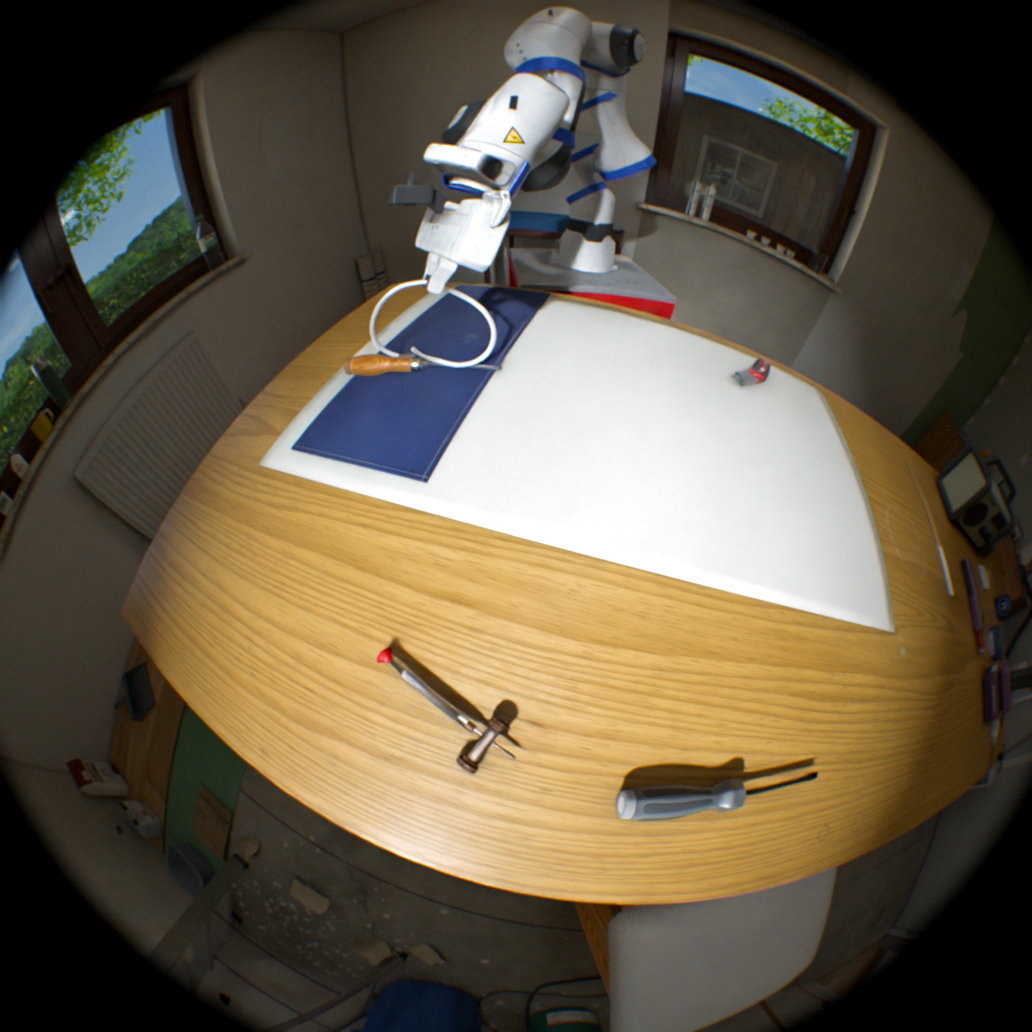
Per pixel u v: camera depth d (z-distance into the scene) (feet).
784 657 0.758
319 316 5.109
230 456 1.117
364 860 1.893
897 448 1.385
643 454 1.119
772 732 0.648
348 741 0.650
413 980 0.915
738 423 1.251
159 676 2.452
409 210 4.441
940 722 0.460
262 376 4.423
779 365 1.633
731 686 0.730
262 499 1.001
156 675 2.445
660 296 2.035
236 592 0.821
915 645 0.698
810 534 0.973
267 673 0.711
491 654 0.786
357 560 0.899
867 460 1.247
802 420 1.331
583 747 0.672
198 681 0.656
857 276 2.571
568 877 0.488
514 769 0.644
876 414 4.474
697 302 4.812
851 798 0.459
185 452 3.153
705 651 0.784
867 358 3.694
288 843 1.818
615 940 0.570
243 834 1.713
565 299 1.797
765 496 1.051
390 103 2.089
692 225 3.546
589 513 0.990
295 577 0.862
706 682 0.741
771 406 1.355
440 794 0.603
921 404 3.401
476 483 1.036
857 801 0.442
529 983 1.031
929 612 0.762
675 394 1.315
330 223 3.969
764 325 4.542
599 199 1.626
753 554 0.929
